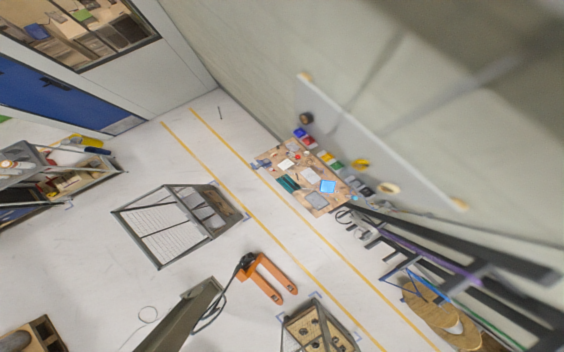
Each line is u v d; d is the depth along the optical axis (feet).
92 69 5.419
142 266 7.309
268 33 2.101
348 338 6.355
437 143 1.511
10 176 5.123
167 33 5.565
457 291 1.935
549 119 0.879
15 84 4.821
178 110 8.689
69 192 7.190
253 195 7.882
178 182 7.993
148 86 6.902
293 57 2.103
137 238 4.599
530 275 1.674
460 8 0.811
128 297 7.085
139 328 6.838
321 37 1.550
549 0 0.578
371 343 6.784
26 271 7.268
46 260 7.351
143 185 7.965
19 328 6.454
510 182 1.293
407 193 2.430
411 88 1.296
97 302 7.050
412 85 1.272
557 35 0.647
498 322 4.499
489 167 1.325
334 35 1.433
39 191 7.437
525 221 1.464
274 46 2.224
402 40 1.093
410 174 2.005
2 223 6.935
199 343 6.780
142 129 8.493
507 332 4.606
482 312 4.922
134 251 7.422
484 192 1.547
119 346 6.758
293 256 7.389
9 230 7.582
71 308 7.008
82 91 5.831
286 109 3.817
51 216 7.698
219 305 7.032
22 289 7.138
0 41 4.005
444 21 0.885
